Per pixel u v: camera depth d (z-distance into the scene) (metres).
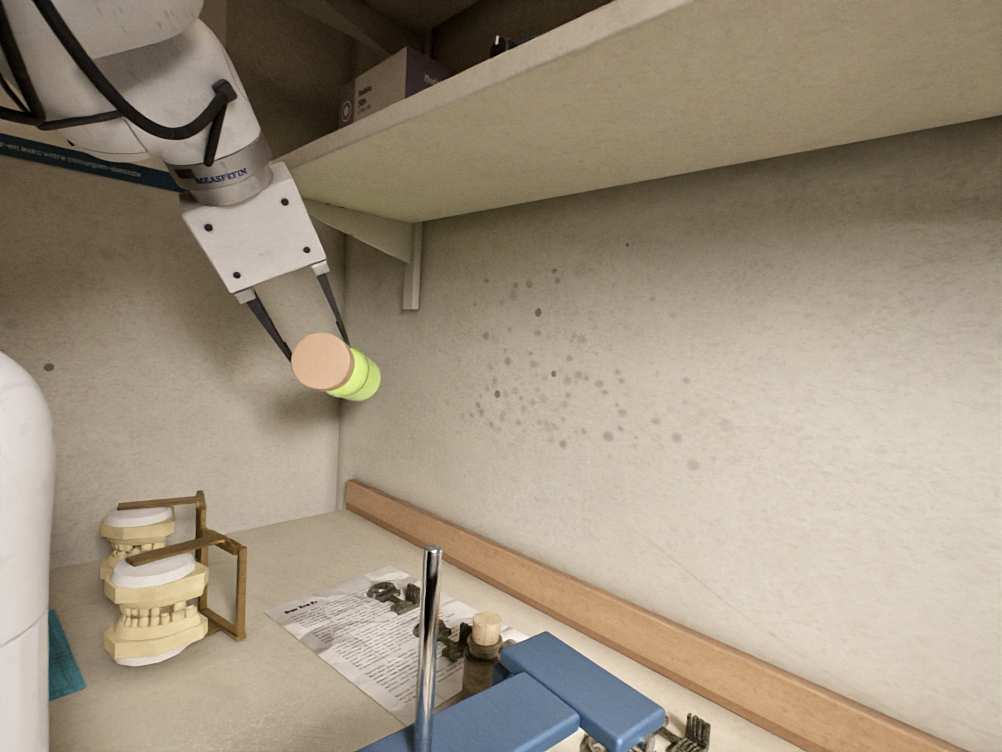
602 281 0.553
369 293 0.869
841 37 0.259
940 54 0.268
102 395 0.696
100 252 0.680
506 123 0.387
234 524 0.832
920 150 0.369
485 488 0.680
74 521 0.688
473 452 0.696
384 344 0.840
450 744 0.240
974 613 0.352
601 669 0.302
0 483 0.179
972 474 0.352
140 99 0.351
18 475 0.185
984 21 0.241
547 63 0.301
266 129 0.810
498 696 0.274
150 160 0.708
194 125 0.321
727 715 0.446
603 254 0.552
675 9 0.247
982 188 0.347
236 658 0.481
